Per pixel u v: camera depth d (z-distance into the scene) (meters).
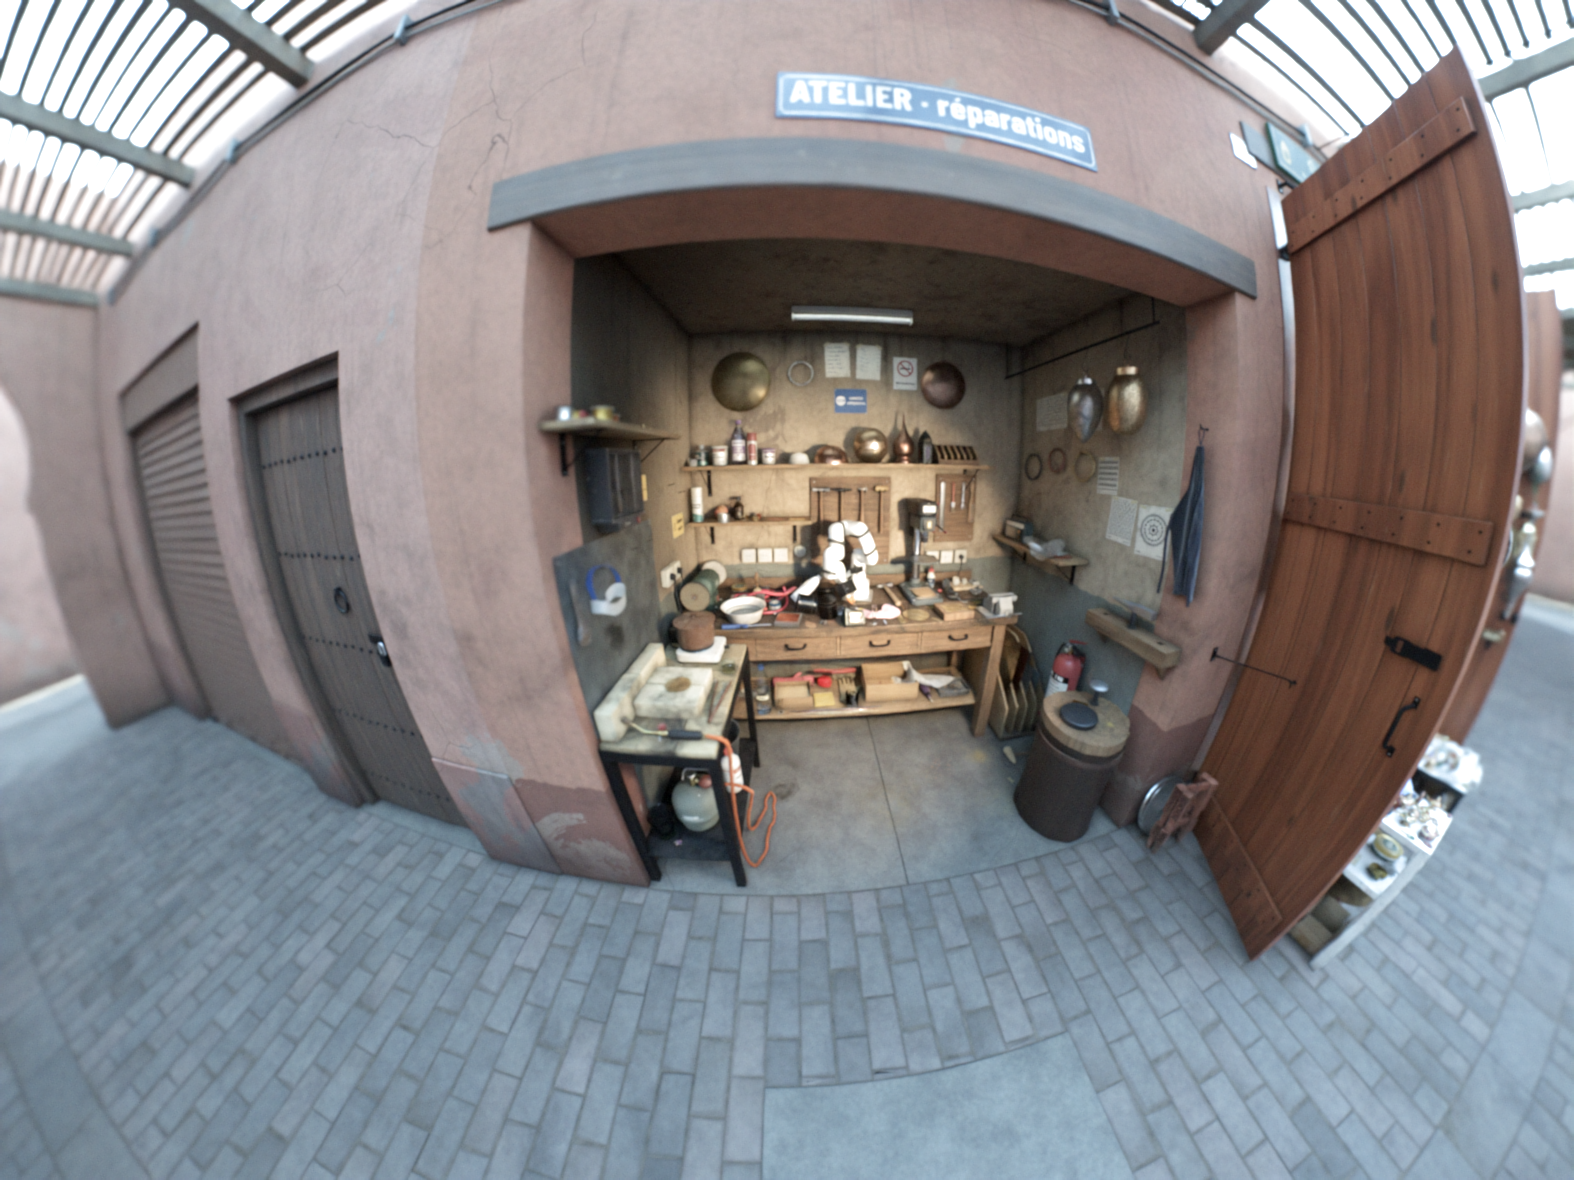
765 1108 0.398
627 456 1.190
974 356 2.016
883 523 2.164
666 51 0.521
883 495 2.131
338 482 0.739
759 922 0.946
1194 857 0.905
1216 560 0.906
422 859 0.847
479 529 0.732
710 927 0.911
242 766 0.734
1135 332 1.168
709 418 1.997
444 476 0.698
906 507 2.173
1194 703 1.024
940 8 0.520
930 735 1.957
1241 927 0.559
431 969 0.500
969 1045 0.530
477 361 0.653
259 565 0.694
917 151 0.617
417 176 0.515
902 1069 0.491
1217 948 0.556
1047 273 1.125
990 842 1.229
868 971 0.779
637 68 0.527
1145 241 0.677
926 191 0.640
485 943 0.655
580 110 0.541
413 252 0.567
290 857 0.546
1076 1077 0.378
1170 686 1.051
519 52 0.464
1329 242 0.501
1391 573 0.440
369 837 0.820
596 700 0.954
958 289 1.358
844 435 2.066
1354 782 0.418
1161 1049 0.364
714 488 2.077
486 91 0.484
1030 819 1.276
